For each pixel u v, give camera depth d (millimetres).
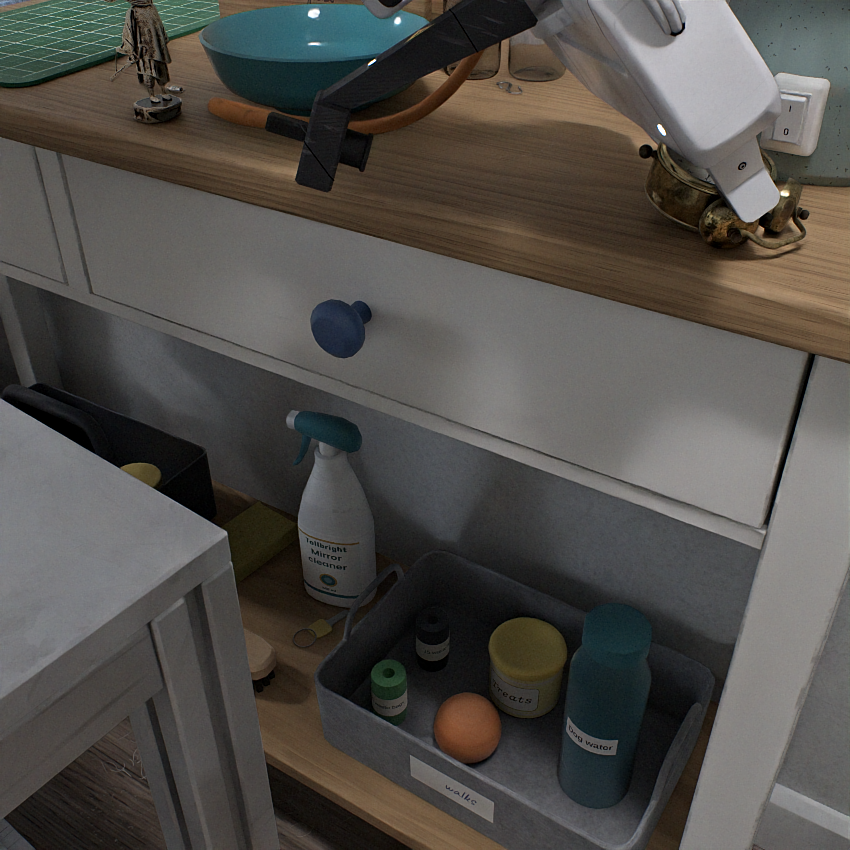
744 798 567
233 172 515
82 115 576
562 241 427
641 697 769
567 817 843
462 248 457
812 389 412
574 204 460
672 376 451
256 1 697
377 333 542
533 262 439
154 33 542
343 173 495
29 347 1267
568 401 492
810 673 494
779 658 498
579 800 847
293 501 1210
